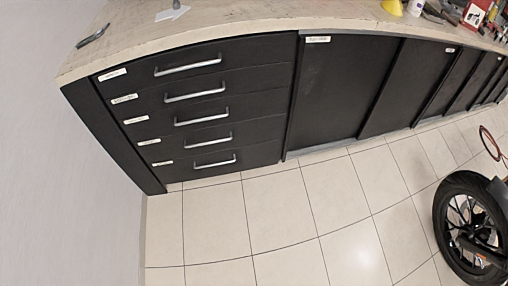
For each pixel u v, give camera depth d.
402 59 0.784
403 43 0.720
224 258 0.994
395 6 0.644
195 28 0.529
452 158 1.279
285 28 0.583
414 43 0.720
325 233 1.059
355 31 0.641
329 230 1.067
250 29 0.565
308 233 1.064
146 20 0.592
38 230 0.334
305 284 0.917
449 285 0.774
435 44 0.736
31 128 0.359
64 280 0.383
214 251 1.013
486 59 0.889
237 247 1.028
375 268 0.925
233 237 1.057
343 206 1.139
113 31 0.579
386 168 1.265
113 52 0.496
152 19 0.591
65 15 0.498
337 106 0.996
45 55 0.415
